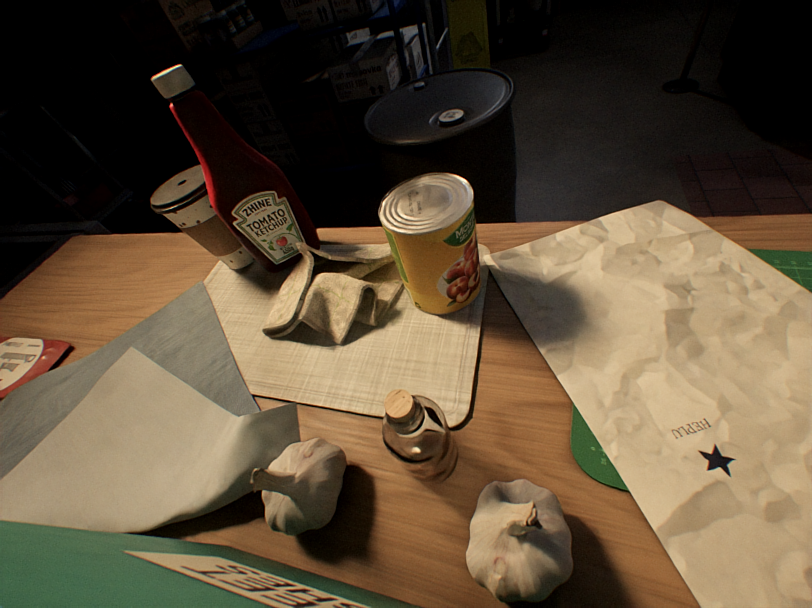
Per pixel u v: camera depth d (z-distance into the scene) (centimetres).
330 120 179.5
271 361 33.7
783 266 27.2
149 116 406.9
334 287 33.9
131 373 37.2
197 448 29.6
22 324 49.8
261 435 24.5
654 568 18.6
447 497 23.1
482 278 33.7
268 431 24.5
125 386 36.3
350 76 159.9
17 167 208.3
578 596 18.7
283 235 38.7
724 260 28.6
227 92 184.7
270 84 182.4
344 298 33.1
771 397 21.9
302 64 354.1
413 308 33.5
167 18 161.1
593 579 18.9
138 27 167.4
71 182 258.5
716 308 26.3
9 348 44.8
